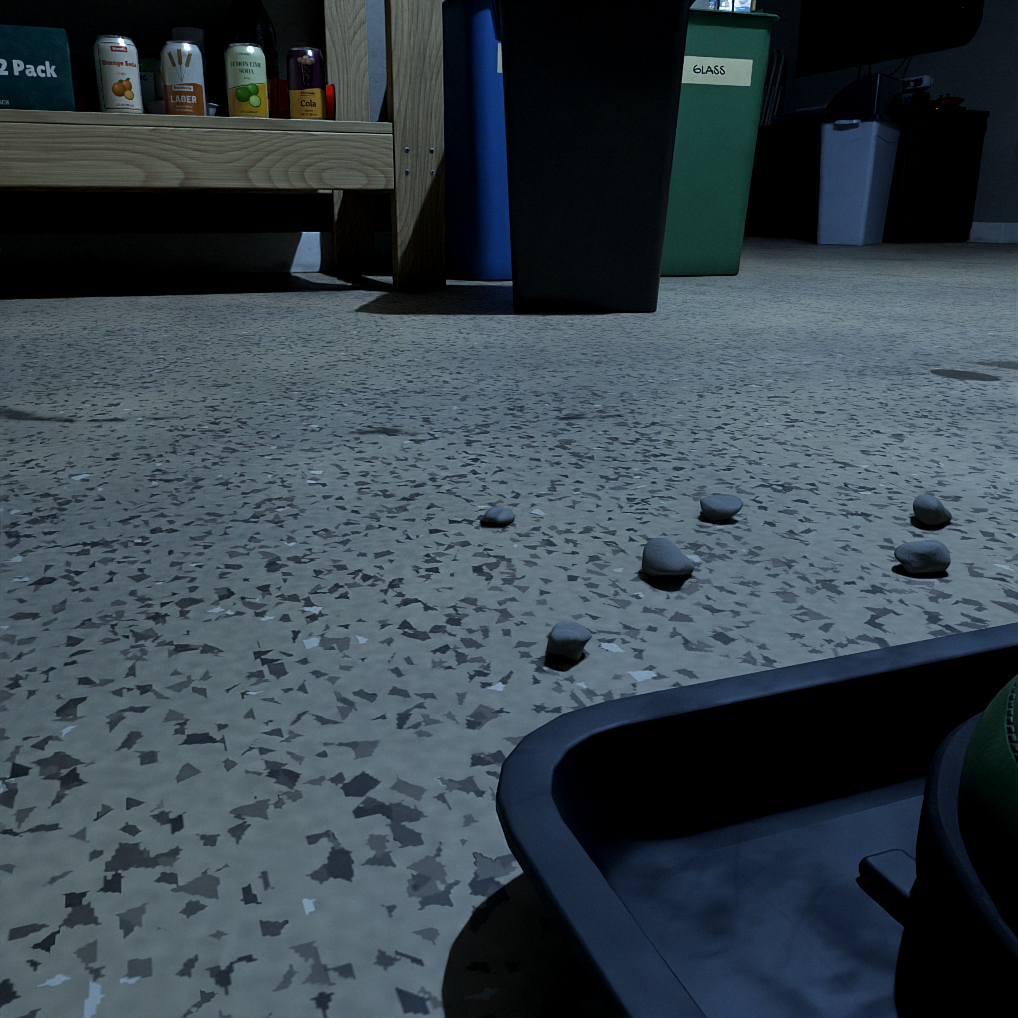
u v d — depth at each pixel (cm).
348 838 22.7
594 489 51.0
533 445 60.5
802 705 23.3
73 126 145.1
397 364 91.5
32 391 77.5
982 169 434.2
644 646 32.8
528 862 17.1
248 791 24.5
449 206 203.9
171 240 207.3
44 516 46.3
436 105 163.2
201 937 19.6
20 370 87.4
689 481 52.6
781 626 34.4
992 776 17.3
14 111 142.0
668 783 22.1
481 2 177.5
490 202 189.9
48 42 147.6
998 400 75.3
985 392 78.6
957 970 16.7
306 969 18.8
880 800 23.5
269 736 27.1
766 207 503.5
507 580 38.5
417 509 47.5
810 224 474.8
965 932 16.5
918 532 44.4
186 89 158.6
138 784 24.8
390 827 23.1
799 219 479.2
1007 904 16.2
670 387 80.3
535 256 135.2
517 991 18.3
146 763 25.8
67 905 20.5
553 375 85.8
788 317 132.5
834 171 392.9
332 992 18.3
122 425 65.6
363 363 92.1
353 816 23.5
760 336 112.6
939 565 38.9
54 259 200.3
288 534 43.8
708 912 19.8
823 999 17.6
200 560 40.6
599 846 20.9
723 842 21.9
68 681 30.2
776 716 23.0
